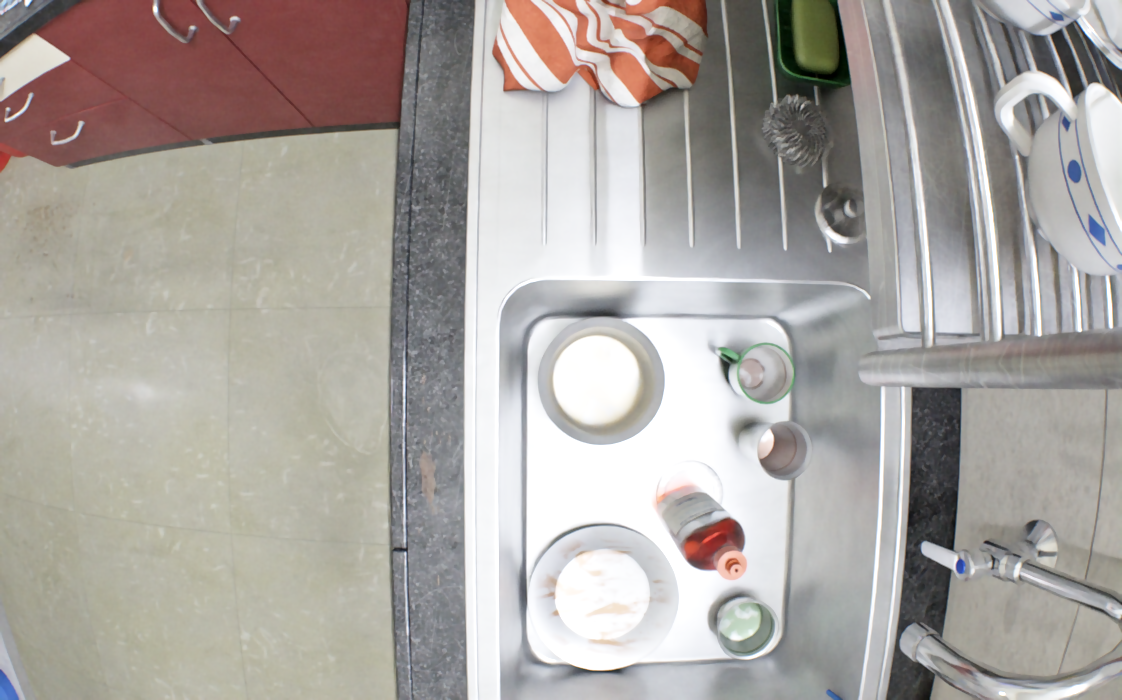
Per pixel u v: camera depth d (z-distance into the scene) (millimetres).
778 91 517
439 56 527
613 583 699
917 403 509
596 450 707
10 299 1383
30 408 1369
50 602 1347
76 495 1358
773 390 681
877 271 221
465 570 502
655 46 493
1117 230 129
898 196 230
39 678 1337
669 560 701
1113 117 139
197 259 1376
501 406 527
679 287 543
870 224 225
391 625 1337
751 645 677
